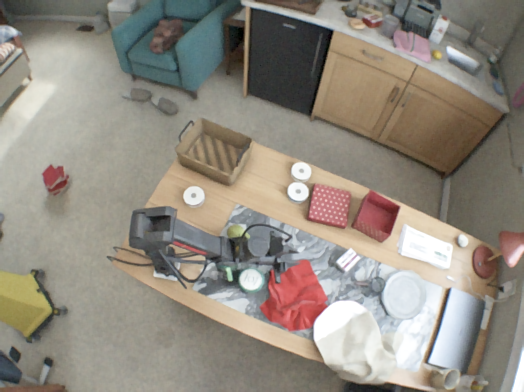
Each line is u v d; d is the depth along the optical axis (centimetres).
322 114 220.0
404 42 147.3
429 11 136.3
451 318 97.6
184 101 237.6
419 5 136.5
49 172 190.3
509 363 71.3
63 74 253.8
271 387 150.6
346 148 225.1
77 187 198.7
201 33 191.0
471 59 161.8
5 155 207.9
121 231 186.9
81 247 179.6
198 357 156.3
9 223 181.0
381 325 99.0
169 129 224.4
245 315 99.6
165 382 147.4
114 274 174.1
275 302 99.3
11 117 227.9
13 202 189.0
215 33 204.0
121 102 235.8
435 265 109.9
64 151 211.9
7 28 213.1
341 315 99.9
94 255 178.1
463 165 192.2
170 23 209.2
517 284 91.2
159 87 244.3
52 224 184.6
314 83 202.1
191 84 215.2
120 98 237.9
